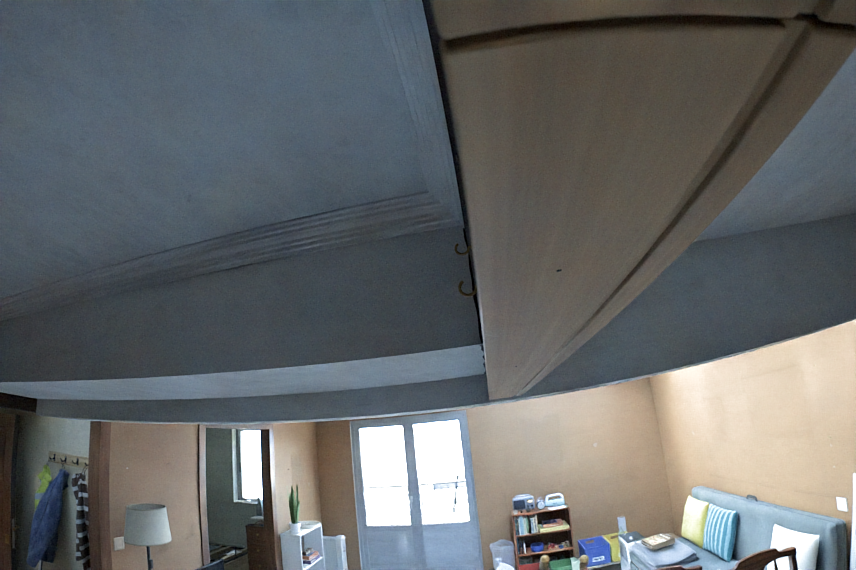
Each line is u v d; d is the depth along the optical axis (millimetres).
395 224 821
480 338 712
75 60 377
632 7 51
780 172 764
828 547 1172
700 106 72
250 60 451
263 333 812
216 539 4542
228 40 416
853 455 1254
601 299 225
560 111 75
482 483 4253
